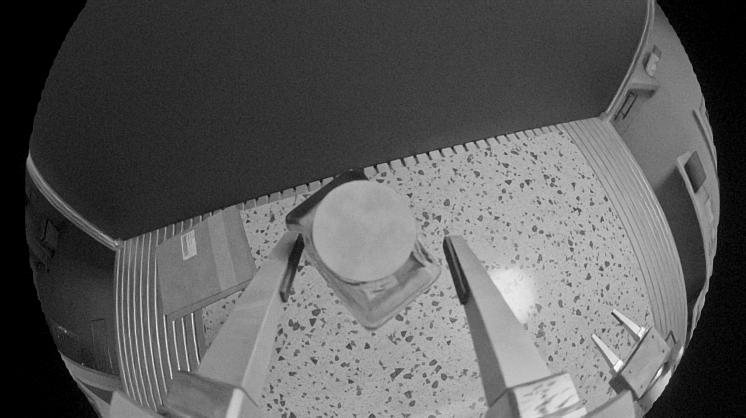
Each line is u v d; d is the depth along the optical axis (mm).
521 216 609
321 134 570
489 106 617
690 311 533
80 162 364
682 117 611
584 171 655
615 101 671
